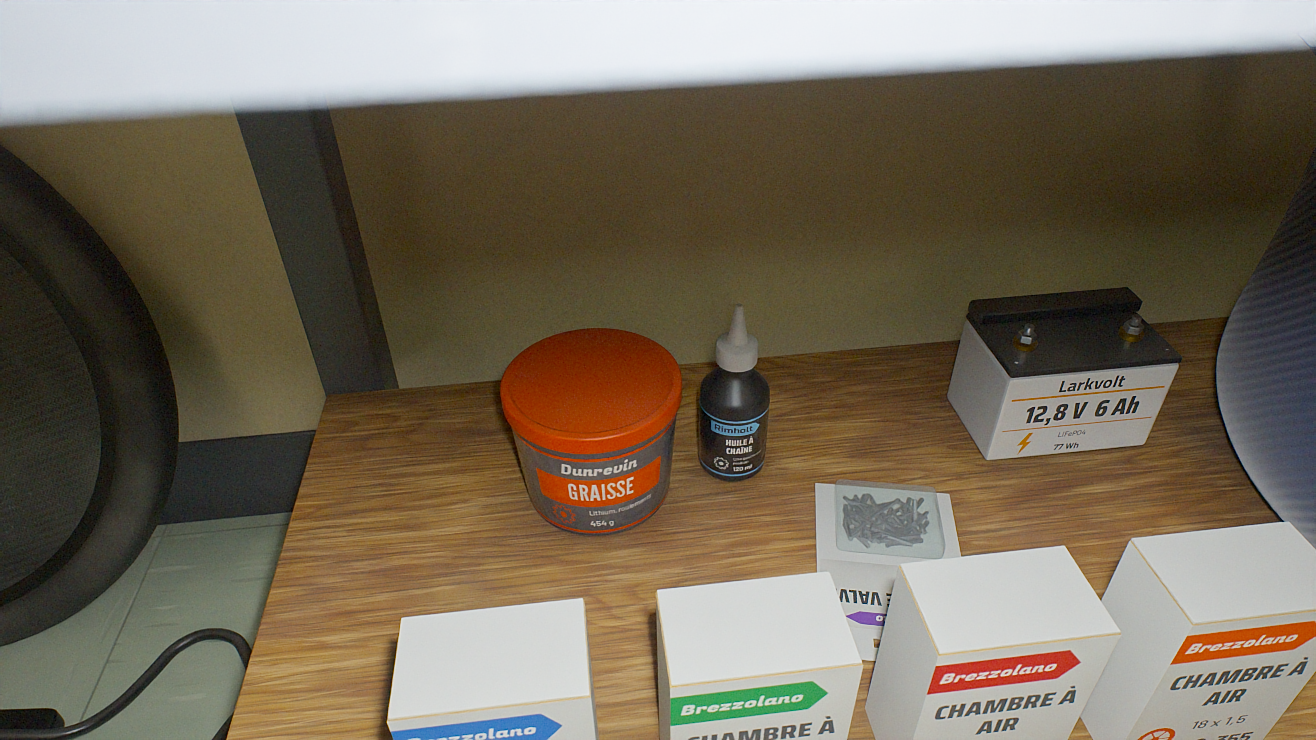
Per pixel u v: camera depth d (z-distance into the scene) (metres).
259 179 0.543
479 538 0.530
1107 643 0.342
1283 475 0.475
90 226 0.611
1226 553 0.369
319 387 0.771
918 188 0.722
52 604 0.695
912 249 0.758
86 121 0.610
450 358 0.769
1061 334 0.561
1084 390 0.546
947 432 0.600
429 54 0.054
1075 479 0.561
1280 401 0.475
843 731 0.359
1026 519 0.534
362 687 0.450
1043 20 0.057
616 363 0.525
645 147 0.671
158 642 0.733
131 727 0.671
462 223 0.692
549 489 0.509
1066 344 0.552
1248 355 0.506
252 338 0.732
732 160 0.687
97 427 0.652
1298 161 0.751
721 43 0.055
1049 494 0.551
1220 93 0.703
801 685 0.334
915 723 0.365
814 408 0.623
